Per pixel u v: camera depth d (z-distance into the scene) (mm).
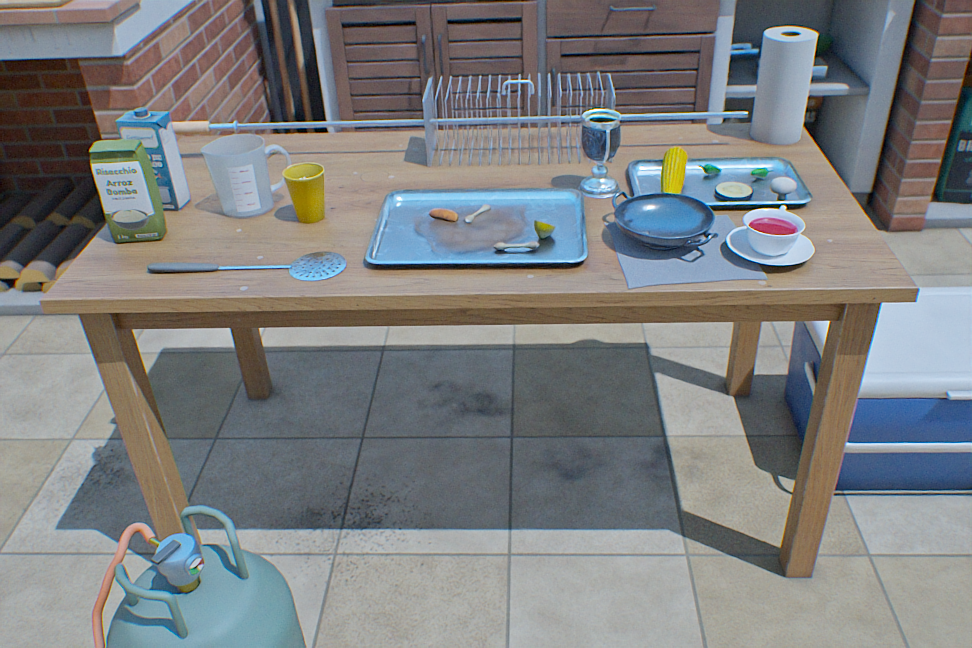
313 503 2127
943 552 1926
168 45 2664
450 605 1859
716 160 1847
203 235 1685
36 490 2203
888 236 3119
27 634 1840
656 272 1501
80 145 3446
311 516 2091
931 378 1899
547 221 1674
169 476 1805
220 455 2285
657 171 1845
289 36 3527
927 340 2024
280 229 1693
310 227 1696
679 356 2568
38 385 2574
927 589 1845
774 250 1491
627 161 1898
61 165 3498
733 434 2275
